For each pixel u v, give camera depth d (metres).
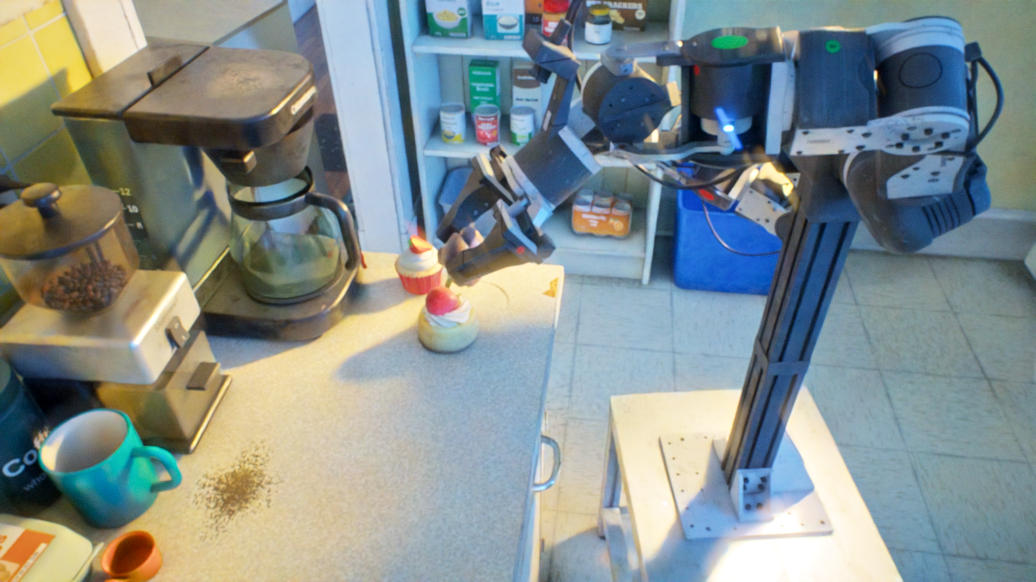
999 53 2.135
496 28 2.030
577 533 1.732
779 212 1.038
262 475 0.766
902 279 2.474
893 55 0.513
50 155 0.862
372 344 0.921
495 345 0.917
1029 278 2.472
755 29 0.540
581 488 1.830
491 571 0.679
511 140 2.258
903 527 1.736
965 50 0.515
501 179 0.616
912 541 1.707
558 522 1.755
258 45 2.224
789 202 1.061
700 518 1.211
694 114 0.585
